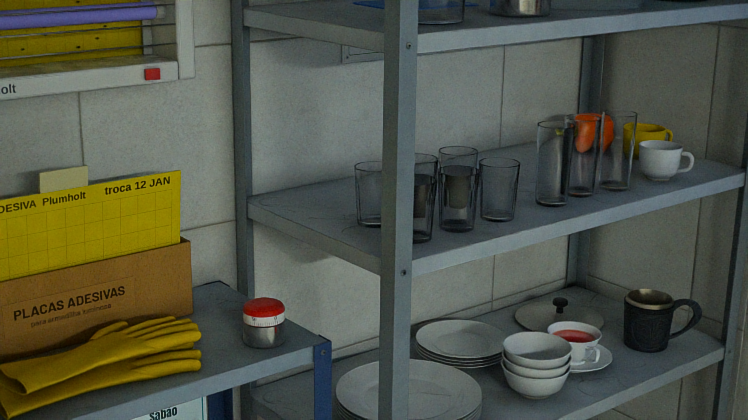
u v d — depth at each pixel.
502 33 1.521
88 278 1.548
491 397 1.898
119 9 1.513
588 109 2.328
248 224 1.831
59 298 1.525
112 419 1.381
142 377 1.433
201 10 1.683
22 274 1.486
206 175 1.761
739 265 2.077
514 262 2.304
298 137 1.861
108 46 1.578
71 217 1.504
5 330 1.485
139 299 1.610
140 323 1.533
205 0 1.683
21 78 1.416
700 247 2.196
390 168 1.461
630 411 2.421
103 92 1.611
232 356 1.528
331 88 1.881
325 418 1.614
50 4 1.505
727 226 2.136
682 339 2.154
